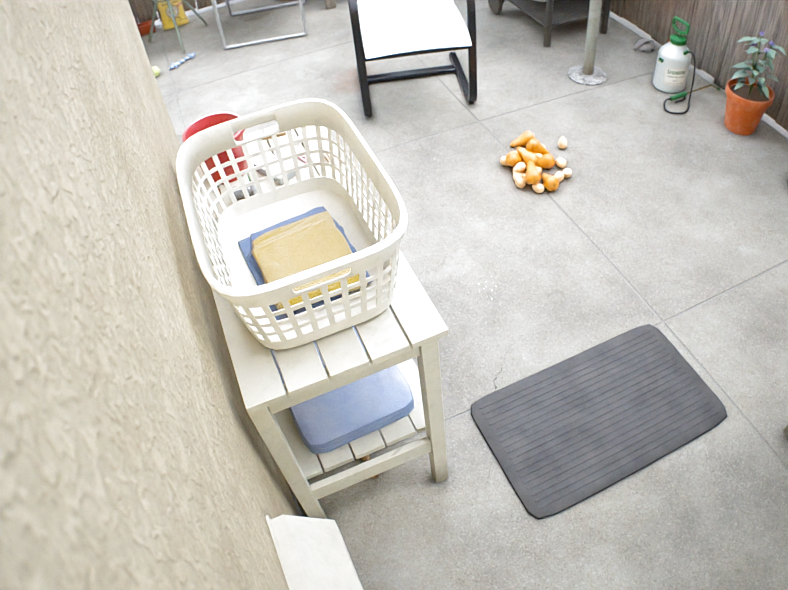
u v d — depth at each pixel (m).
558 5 3.642
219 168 1.434
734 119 2.858
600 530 1.676
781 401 1.907
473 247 2.461
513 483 1.783
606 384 1.992
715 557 1.591
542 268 2.366
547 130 2.975
